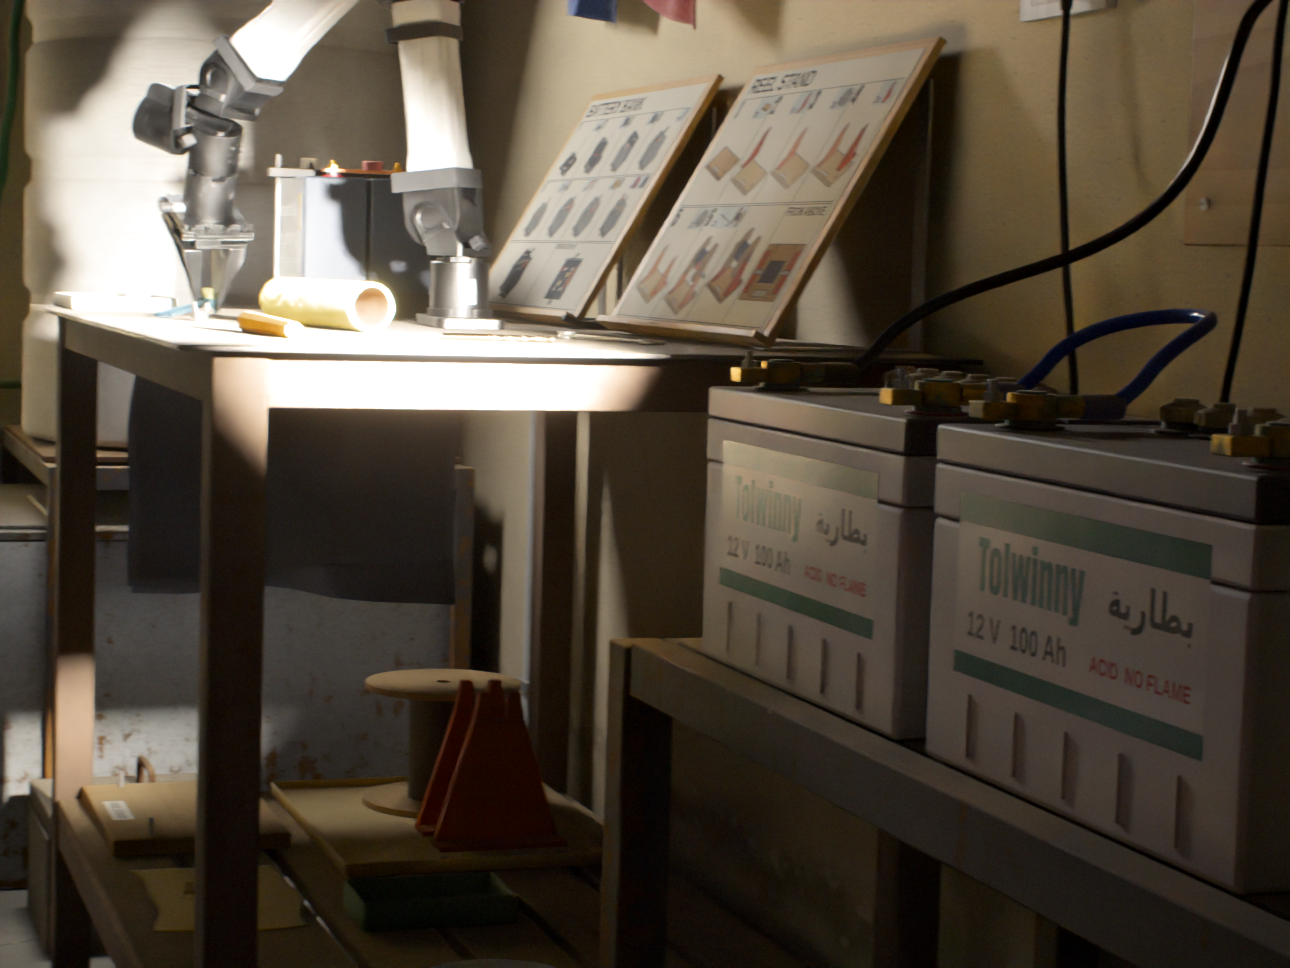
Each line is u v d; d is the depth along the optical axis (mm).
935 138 2320
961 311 2269
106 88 3595
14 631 3483
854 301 2493
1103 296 2027
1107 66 2022
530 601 3484
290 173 3041
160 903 2606
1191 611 1172
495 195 3728
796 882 2630
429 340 2239
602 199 2907
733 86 2807
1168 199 1650
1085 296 2055
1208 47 1846
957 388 1509
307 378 2026
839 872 2525
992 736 1364
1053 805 1299
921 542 1478
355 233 2992
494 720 2892
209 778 2024
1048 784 1304
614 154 2966
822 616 1583
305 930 2524
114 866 2759
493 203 3738
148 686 3550
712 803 2865
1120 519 1235
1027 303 2149
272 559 3223
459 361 2066
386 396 2049
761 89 2615
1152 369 1422
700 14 2907
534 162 3538
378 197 2997
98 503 3884
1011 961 2175
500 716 2978
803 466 1613
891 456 1488
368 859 2806
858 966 2480
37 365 3726
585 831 2999
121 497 3987
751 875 2751
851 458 1542
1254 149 1789
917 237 2309
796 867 2630
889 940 2247
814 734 1520
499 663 3703
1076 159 2069
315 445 3252
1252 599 1127
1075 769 1277
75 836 2904
